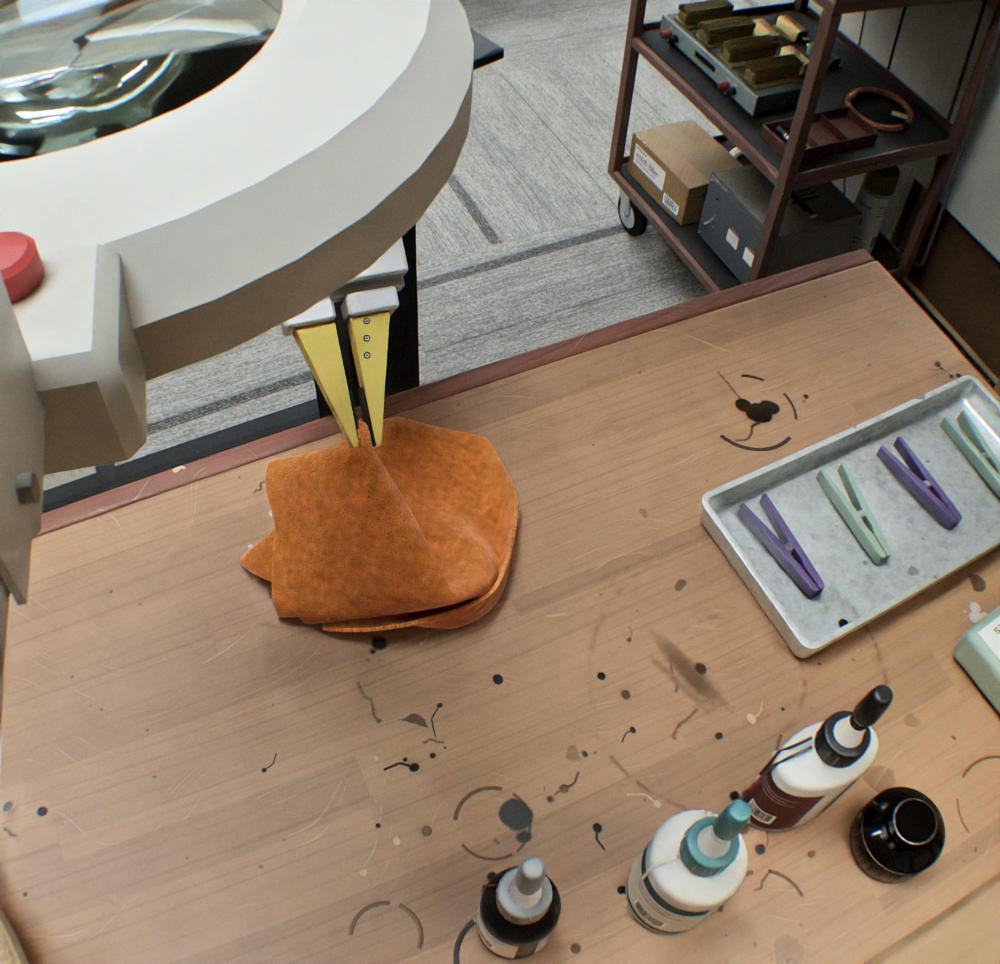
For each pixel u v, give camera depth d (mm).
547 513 636
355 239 224
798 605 598
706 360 715
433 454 650
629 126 2385
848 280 772
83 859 498
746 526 631
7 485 149
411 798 527
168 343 208
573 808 525
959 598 603
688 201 1884
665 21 1743
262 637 580
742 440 669
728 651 581
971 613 593
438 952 478
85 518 626
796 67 1608
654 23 1793
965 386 691
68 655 568
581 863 507
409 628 587
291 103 221
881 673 573
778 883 500
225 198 203
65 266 188
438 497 635
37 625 579
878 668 575
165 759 534
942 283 1929
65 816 511
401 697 561
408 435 645
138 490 638
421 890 497
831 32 1302
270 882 497
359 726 550
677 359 715
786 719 556
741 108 1650
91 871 494
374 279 528
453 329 1964
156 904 486
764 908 492
